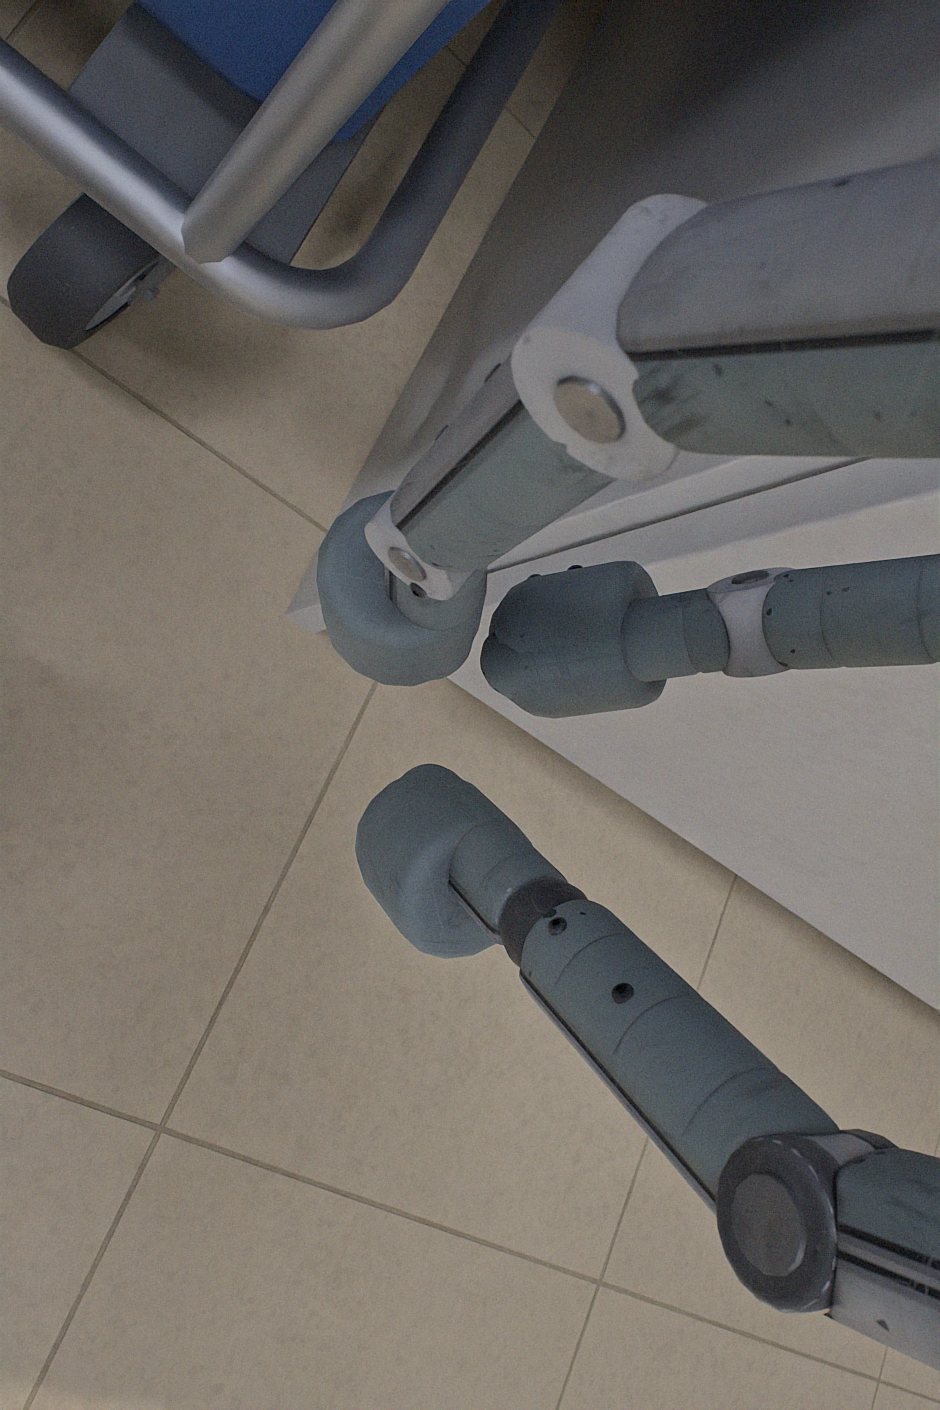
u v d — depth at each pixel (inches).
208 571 20.57
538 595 6.48
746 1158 3.82
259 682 21.06
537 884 5.41
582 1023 4.72
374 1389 21.72
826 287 2.21
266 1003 20.81
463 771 23.70
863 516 10.11
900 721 13.51
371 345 22.89
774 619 5.69
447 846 5.88
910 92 12.62
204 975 20.14
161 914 19.73
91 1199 18.79
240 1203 20.32
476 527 4.03
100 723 19.28
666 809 20.41
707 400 2.58
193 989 20.01
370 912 22.21
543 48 26.06
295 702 21.47
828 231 2.27
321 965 21.52
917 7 13.63
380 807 6.36
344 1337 21.40
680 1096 4.16
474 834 5.89
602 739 18.33
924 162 2.28
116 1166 19.06
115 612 19.53
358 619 5.49
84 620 19.20
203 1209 19.91
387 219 16.34
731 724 15.64
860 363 2.22
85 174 13.80
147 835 19.66
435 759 23.30
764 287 2.32
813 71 15.11
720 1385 27.22
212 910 20.29
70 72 19.53
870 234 2.18
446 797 6.21
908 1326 3.23
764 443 2.60
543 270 19.96
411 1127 22.51
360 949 22.03
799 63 15.65
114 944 19.23
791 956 29.58
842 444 2.50
